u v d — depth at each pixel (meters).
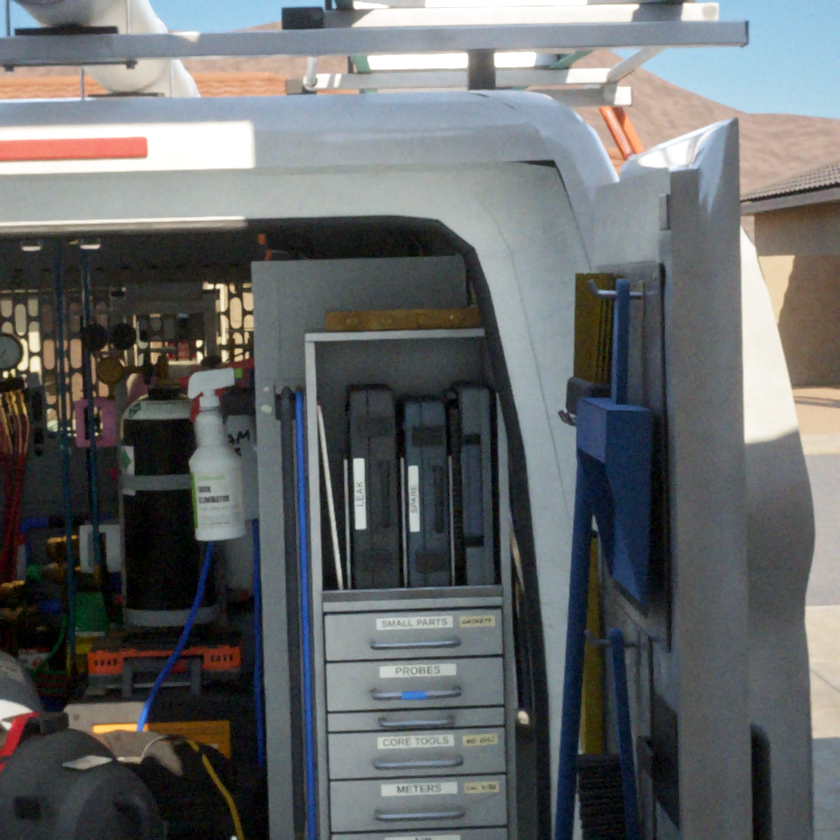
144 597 4.292
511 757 3.181
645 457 2.191
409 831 3.165
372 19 3.195
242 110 2.912
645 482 2.192
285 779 3.484
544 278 2.996
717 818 2.170
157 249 4.851
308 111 2.913
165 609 4.282
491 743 3.160
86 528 4.545
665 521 2.211
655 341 2.225
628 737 2.403
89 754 3.348
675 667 2.195
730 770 2.157
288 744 3.478
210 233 2.963
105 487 4.878
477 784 3.162
